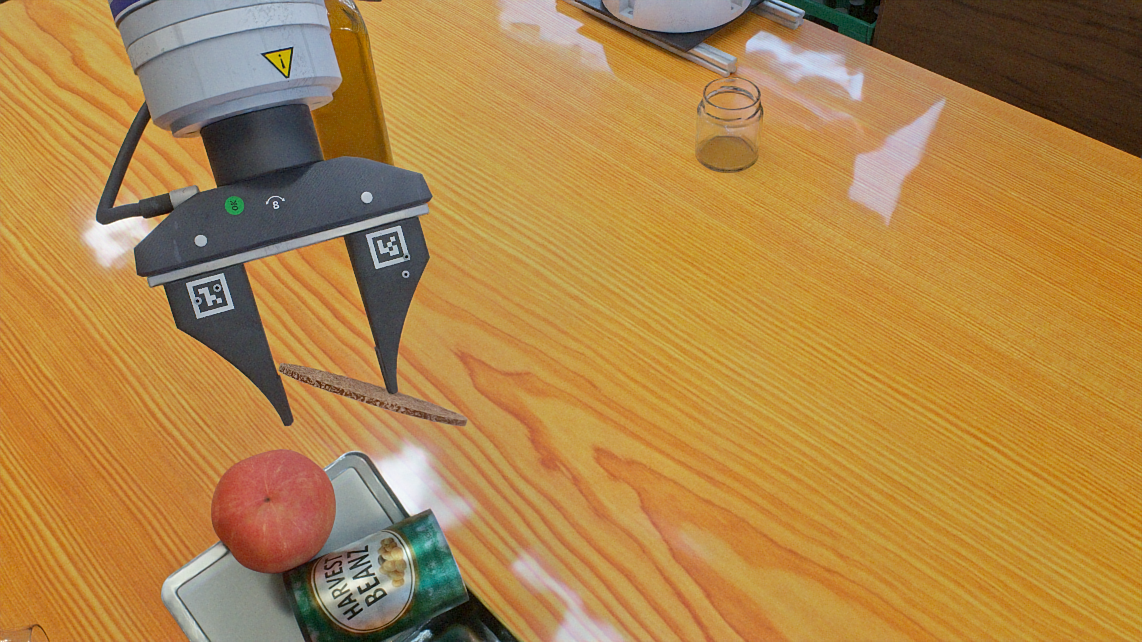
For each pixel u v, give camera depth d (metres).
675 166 1.171
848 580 0.813
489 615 0.774
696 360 0.974
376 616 0.698
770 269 1.052
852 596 0.804
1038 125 1.193
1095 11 1.693
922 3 1.915
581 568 0.830
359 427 0.937
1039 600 0.794
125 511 0.887
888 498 0.862
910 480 0.873
